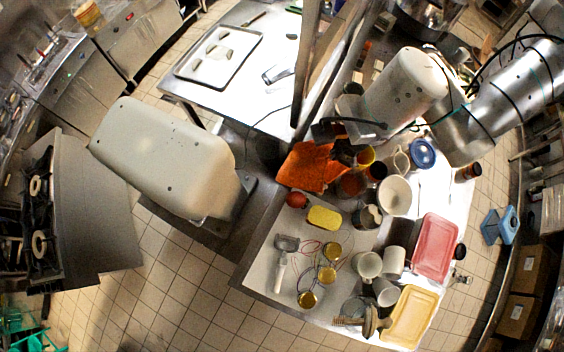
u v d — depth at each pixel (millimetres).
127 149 492
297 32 972
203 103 863
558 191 836
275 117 842
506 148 1743
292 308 642
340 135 431
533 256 1027
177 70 901
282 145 934
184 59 910
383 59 897
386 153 773
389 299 588
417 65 246
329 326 623
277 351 1329
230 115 846
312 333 1365
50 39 862
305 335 1362
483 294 1354
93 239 971
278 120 839
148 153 489
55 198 764
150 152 489
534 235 1256
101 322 1331
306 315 635
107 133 506
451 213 711
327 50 559
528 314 774
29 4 628
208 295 1441
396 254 608
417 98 265
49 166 795
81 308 1348
